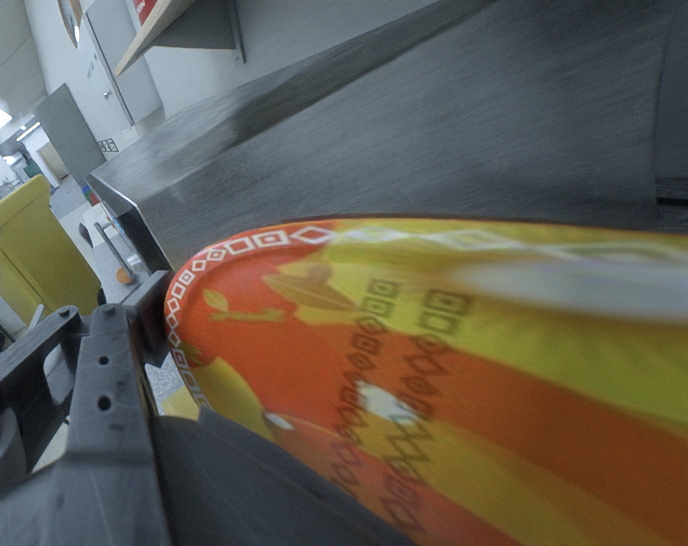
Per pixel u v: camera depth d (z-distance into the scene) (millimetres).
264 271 57
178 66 736
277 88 344
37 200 1455
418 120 262
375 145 270
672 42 298
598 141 272
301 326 53
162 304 83
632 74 255
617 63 252
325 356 51
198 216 303
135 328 71
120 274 566
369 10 385
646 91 259
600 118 265
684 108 312
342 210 296
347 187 286
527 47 246
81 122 2769
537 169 280
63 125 2787
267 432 58
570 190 287
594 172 281
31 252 1362
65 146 2881
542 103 260
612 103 262
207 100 560
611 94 259
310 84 292
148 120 1127
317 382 52
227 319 62
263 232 56
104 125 2006
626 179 283
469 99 257
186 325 70
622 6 240
